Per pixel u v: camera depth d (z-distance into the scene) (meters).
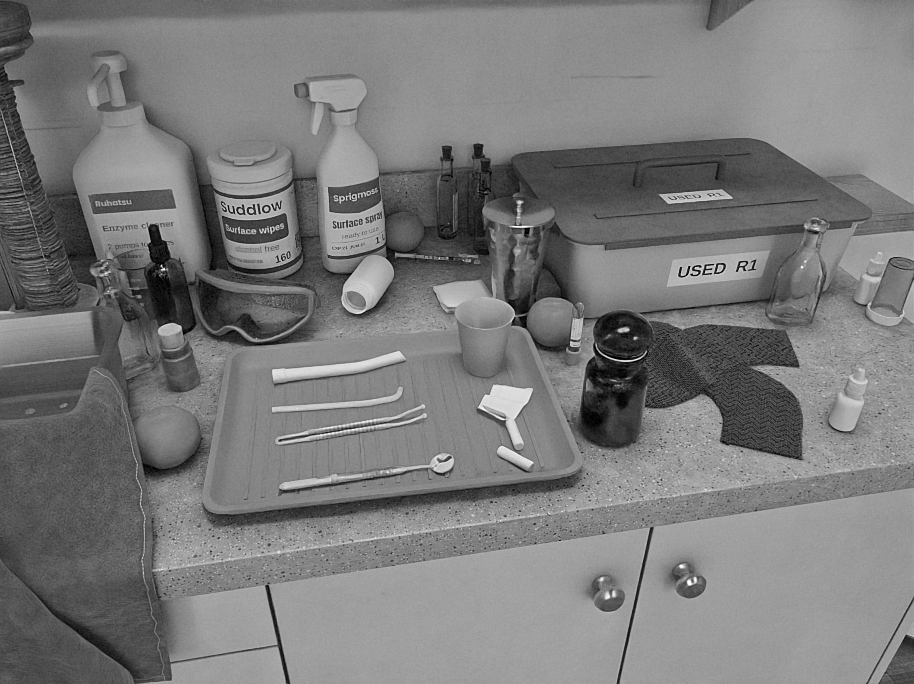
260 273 1.010
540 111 1.111
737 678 0.989
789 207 0.942
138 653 0.672
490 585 0.781
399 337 0.871
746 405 0.799
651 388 0.822
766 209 0.937
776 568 0.863
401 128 1.085
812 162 1.249
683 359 0.836
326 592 0.738
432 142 1.106
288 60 1.005
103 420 0.640
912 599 0.966
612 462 0.731
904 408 0.801
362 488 0.696
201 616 0.723
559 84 1.093
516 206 0.863
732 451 0.744
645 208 0.938
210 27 0.965
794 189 0.990
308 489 0.695
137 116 0.914
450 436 0.757
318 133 1.067
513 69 1.068
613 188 0.991
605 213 0.921
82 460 0.625
